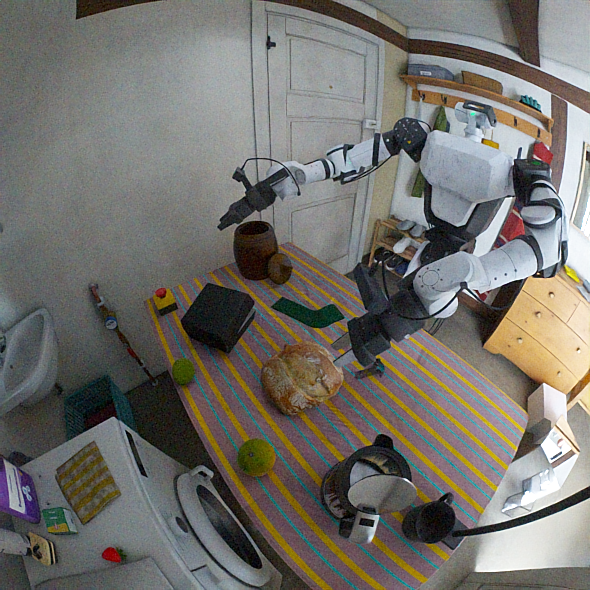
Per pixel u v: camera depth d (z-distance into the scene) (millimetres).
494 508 762
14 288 629
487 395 549
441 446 468
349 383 612
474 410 523
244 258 854
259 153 1110
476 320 1834
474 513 328
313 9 630
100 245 874
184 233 1126
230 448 489
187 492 512
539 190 313
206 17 474
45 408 807
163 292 769
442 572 567
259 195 734
